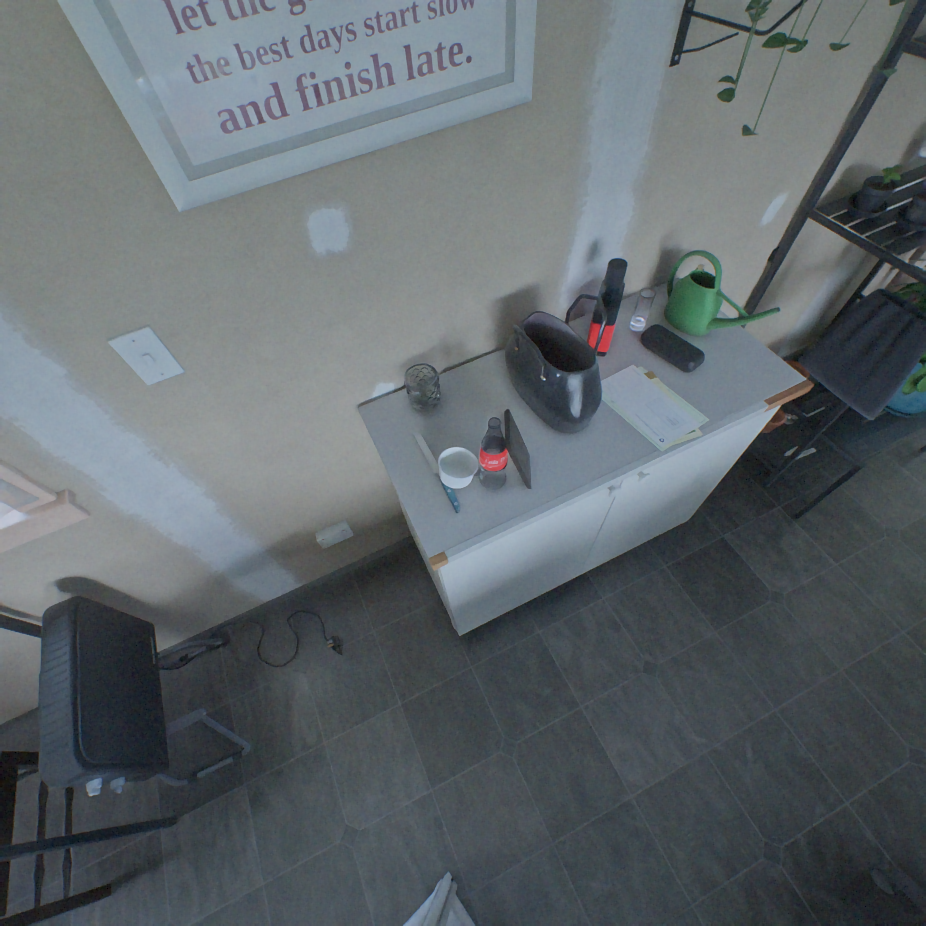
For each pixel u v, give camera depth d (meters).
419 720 1.549
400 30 0.654
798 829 1.318
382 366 1.134
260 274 0.840
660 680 1.547
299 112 0.677
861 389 1.301
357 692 1.612
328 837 1.406
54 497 0.999
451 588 1.171
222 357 0.933
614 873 1.304
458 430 1.117
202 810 1.471
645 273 1.285
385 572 1.834
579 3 0.729
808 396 1.967
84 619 1.170
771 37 0.600
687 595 1.684
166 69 0.586
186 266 0.778
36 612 1.284
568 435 1.081
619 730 1.483
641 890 1.280
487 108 0.772
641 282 1.307
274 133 0.683
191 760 1.548
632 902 1.269
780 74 0.983
